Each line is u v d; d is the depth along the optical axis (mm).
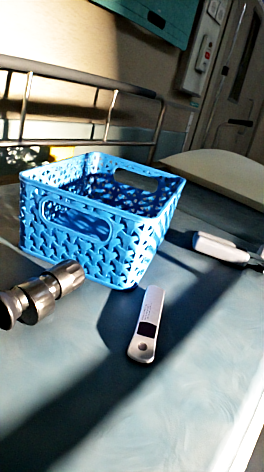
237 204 969
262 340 370
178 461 200
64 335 299
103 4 754
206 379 291
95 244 379
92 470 179
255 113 2641
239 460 285
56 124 850
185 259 530
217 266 536
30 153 816
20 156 791
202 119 1688
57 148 819
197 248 547
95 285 395
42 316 287
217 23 1298
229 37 1601
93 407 230
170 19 1024
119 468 185
